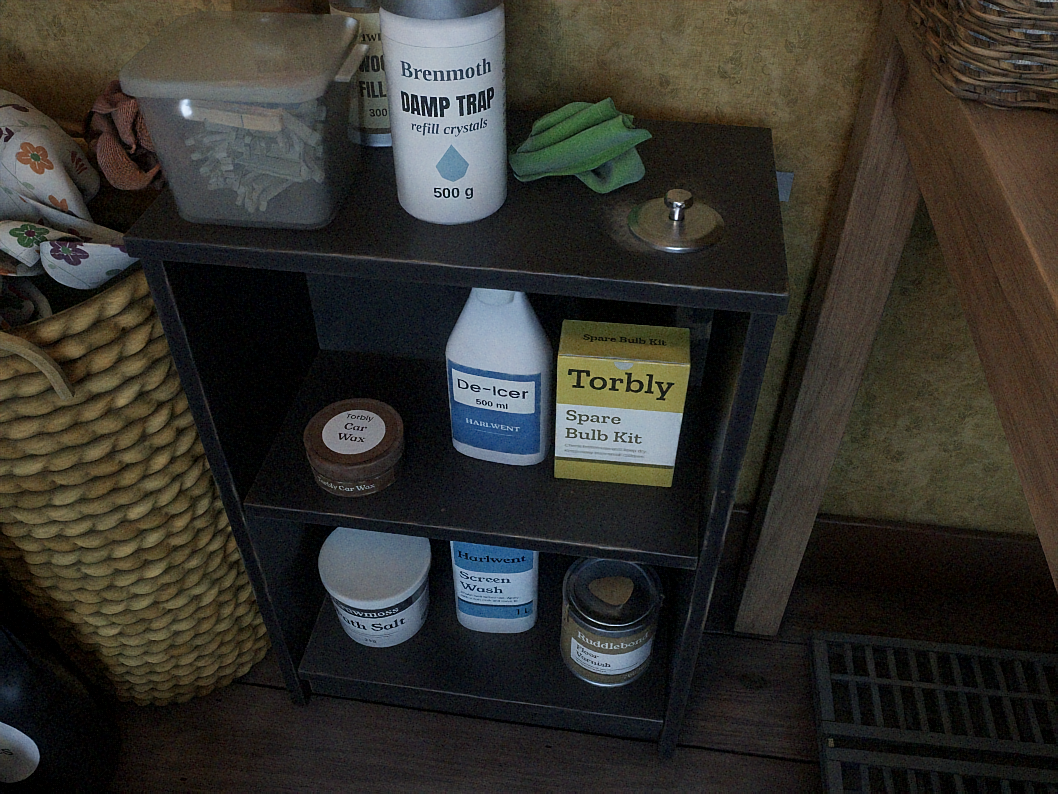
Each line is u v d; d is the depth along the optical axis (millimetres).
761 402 1032
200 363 717
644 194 669
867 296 787
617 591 969
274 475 851
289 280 884
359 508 821
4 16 848
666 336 768
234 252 620
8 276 738
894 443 1043
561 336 769
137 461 799
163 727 1046
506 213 649
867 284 779
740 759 1021
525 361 775
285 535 943
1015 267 369
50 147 701
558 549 801
